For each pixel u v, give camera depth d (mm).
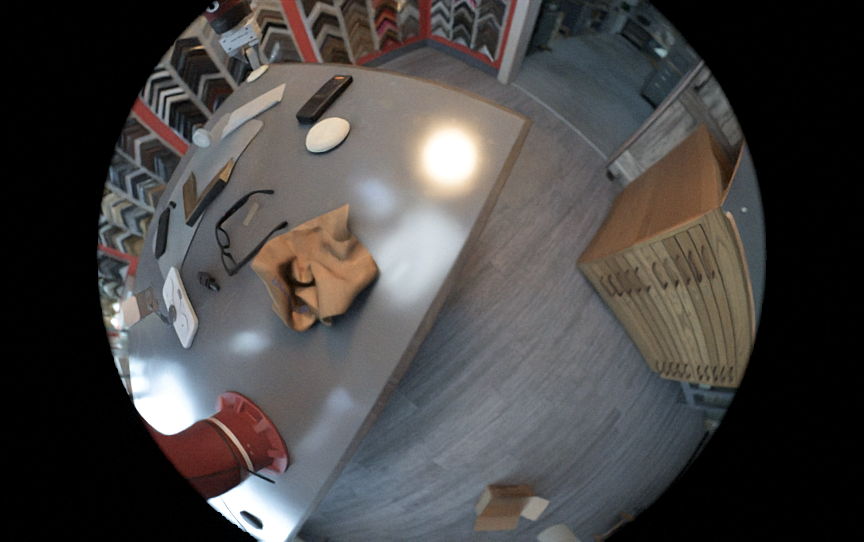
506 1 821
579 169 1384
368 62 1518
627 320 1062
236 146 408
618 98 1683
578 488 829
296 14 701
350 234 324
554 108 1529
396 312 333
